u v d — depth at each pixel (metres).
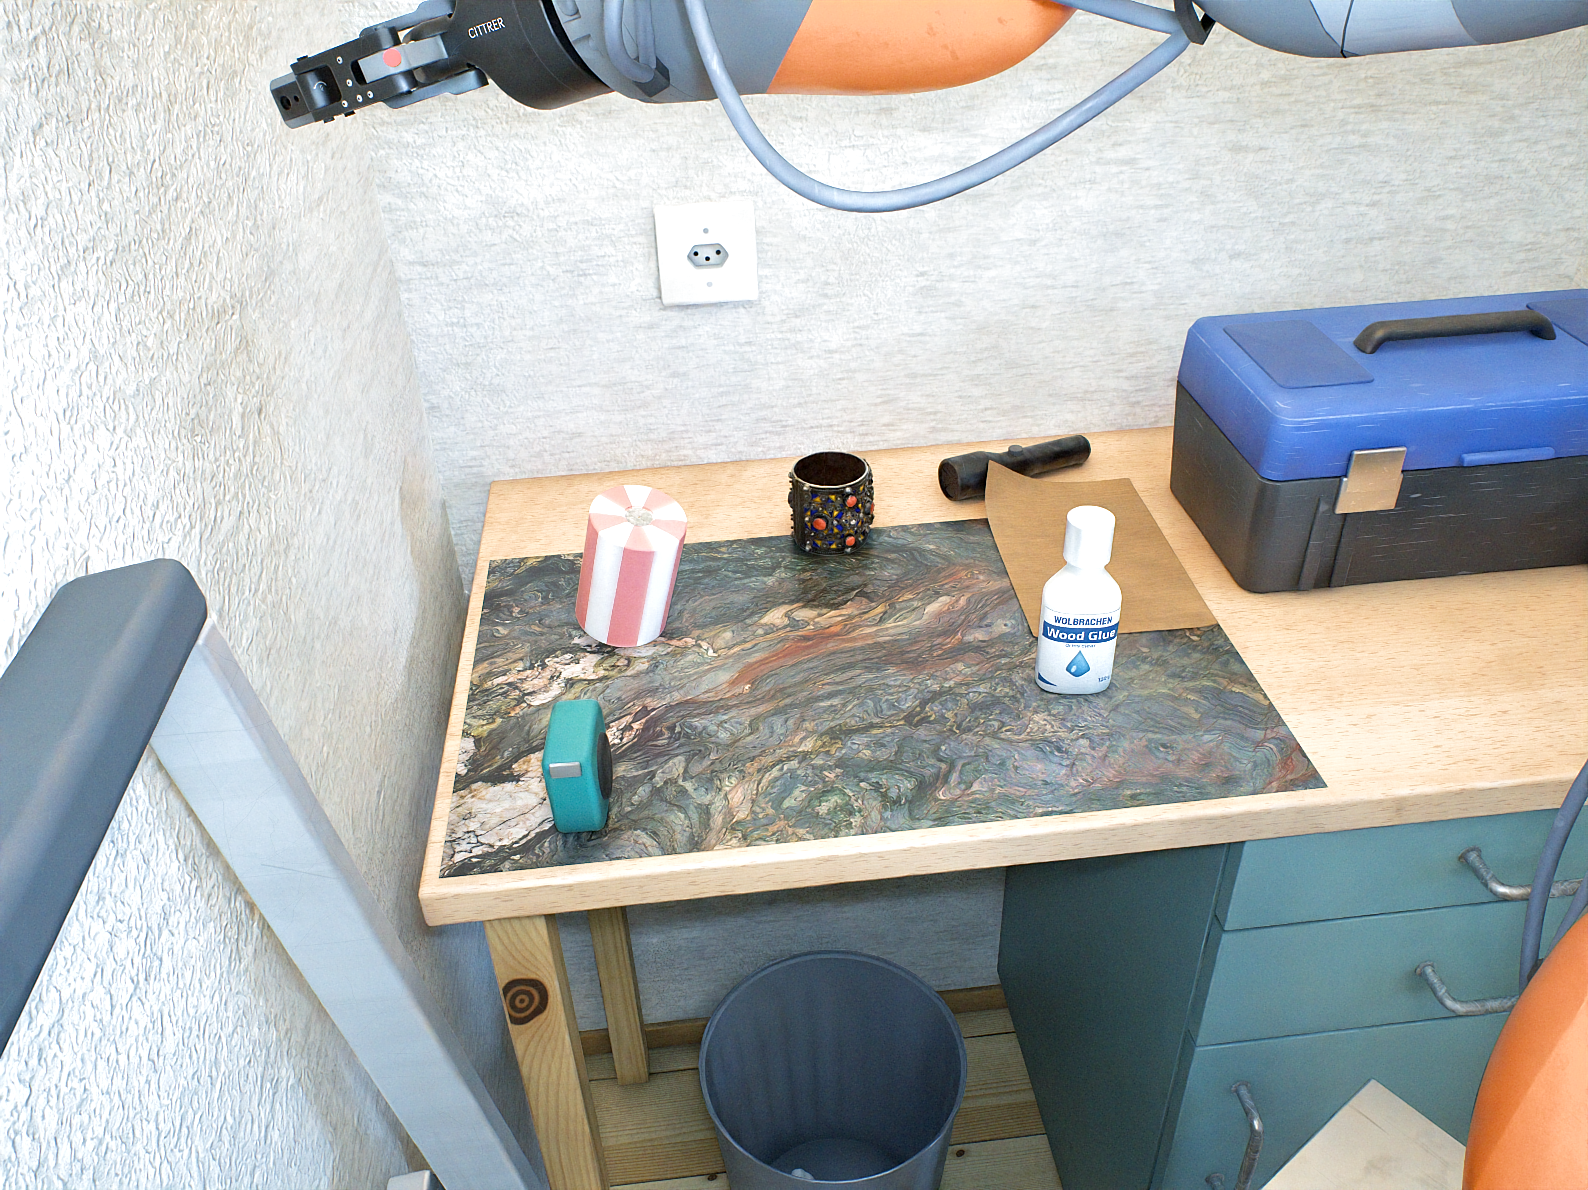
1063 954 1.310
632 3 0.465
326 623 0.773
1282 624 0.944
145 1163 0.480
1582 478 0.940
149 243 0.560
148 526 0.533
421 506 1.074
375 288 0.978
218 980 0.563
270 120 0.750
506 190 1.024
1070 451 1.134
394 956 0.564
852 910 1.555
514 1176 0.660
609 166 1.022
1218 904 0.889
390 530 0.957
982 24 0.426
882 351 1.139
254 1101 0.592
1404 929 0.904
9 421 0.430
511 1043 1.273
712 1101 1.302
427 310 1.073
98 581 0.441
